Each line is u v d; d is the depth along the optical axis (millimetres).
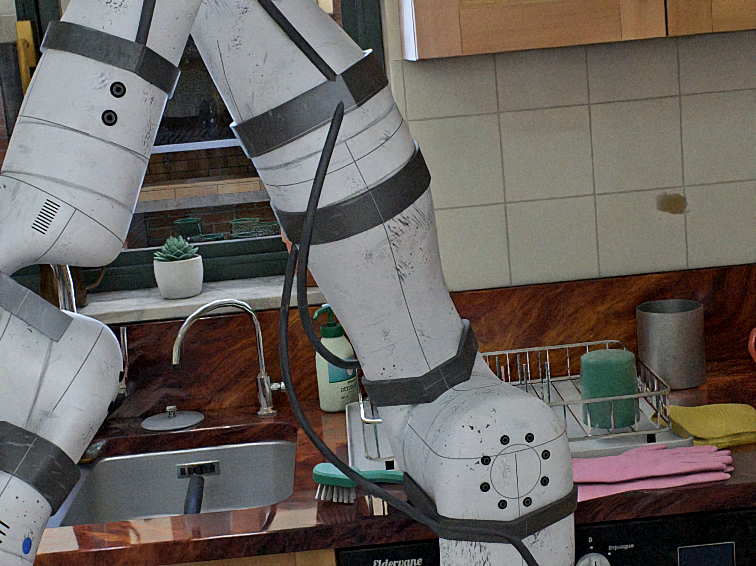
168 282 2216
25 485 617
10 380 629
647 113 2151
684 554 1650
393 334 818
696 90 2147
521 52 2125
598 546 1645
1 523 608
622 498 1622
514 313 2188
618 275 2197
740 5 1807
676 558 1652
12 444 627
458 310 2184
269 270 2371
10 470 617
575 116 2147
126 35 655
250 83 738
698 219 2185
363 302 796
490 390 801
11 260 640
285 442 2087
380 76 754
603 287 2187
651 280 2188
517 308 2187
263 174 763
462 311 2184
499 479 784
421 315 820
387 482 1751
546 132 2149
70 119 647
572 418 1947
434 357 841
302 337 2181
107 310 2179
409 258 783
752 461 1704
